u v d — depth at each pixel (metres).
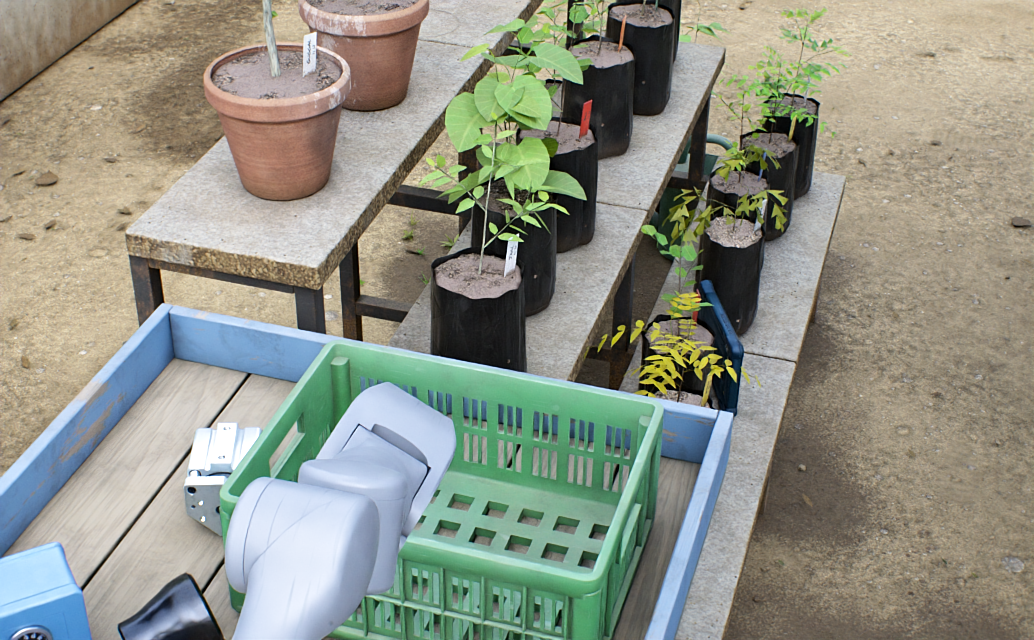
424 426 1.087
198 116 4.304
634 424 1.687
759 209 2.681
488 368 1.716
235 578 0.819
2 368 3.284
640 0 2.943
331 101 2.041
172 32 4.785
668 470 1.838
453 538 1.712
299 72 2.090
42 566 1.501
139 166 4.050
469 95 2.191
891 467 3.053
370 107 2.356
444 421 1.117
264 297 3.532
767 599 2.737
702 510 1.665
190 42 4.725
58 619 1.479
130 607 1.631
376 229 3.800
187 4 4.980
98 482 1.801
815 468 3.045
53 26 4.525
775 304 2.876
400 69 2.334
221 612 1.627
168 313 1.974
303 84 2.060
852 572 2.798
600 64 2.705
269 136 2.041
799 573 2.793
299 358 1.947
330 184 2.168
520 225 2.256
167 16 4.894
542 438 1.739
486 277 2.108
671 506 1.783
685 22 4.921
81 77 4.498
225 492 1.531
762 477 2.452
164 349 1.981
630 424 1.689
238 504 0.819
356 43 2.270
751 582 2.772
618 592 1.619
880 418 3.186
